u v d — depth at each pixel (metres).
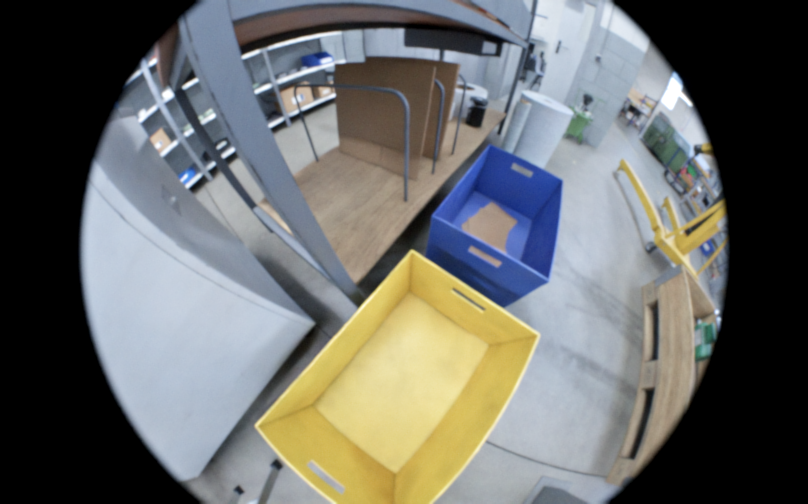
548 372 0.588
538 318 0.709
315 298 0.763
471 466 0.428
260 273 0.560
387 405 0.556
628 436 0.315
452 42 0.776
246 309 0.324
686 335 0.292
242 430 0.445
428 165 0.872
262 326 0.386
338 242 0.644
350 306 0.749
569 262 0.849
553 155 1.433
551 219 0.669
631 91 3.524
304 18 0.271
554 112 0.855
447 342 0.672
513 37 0.554
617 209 1.104
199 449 0.235
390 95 0.602
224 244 0.418
